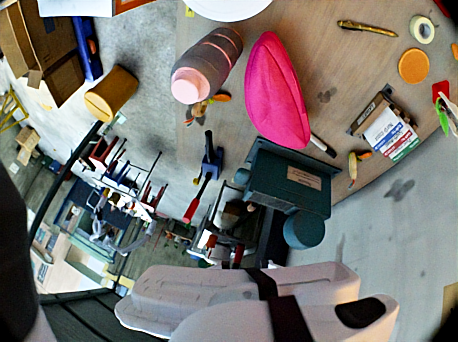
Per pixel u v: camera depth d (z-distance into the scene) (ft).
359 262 1.508
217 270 0.546
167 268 0.547
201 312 0.238
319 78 1.138
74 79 3.989
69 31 2.932
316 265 0.504
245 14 0.685
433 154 0.928
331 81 1.117
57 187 3.820
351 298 0.296
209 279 0.481
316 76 1.136
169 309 0.340
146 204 10.500
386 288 0.984
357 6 0.620
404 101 0.925
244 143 1.986
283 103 1.029
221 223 8.533
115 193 6.611
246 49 1.149
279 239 3.472
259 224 5.775
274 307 0.210
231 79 1.398
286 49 1.056
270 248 3.354
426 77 0.675
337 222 2.239
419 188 1.042
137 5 1.170
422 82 0.724
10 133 12.032
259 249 3.685
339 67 1.006
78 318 4.019
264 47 0.792
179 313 0.336
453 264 0.432
